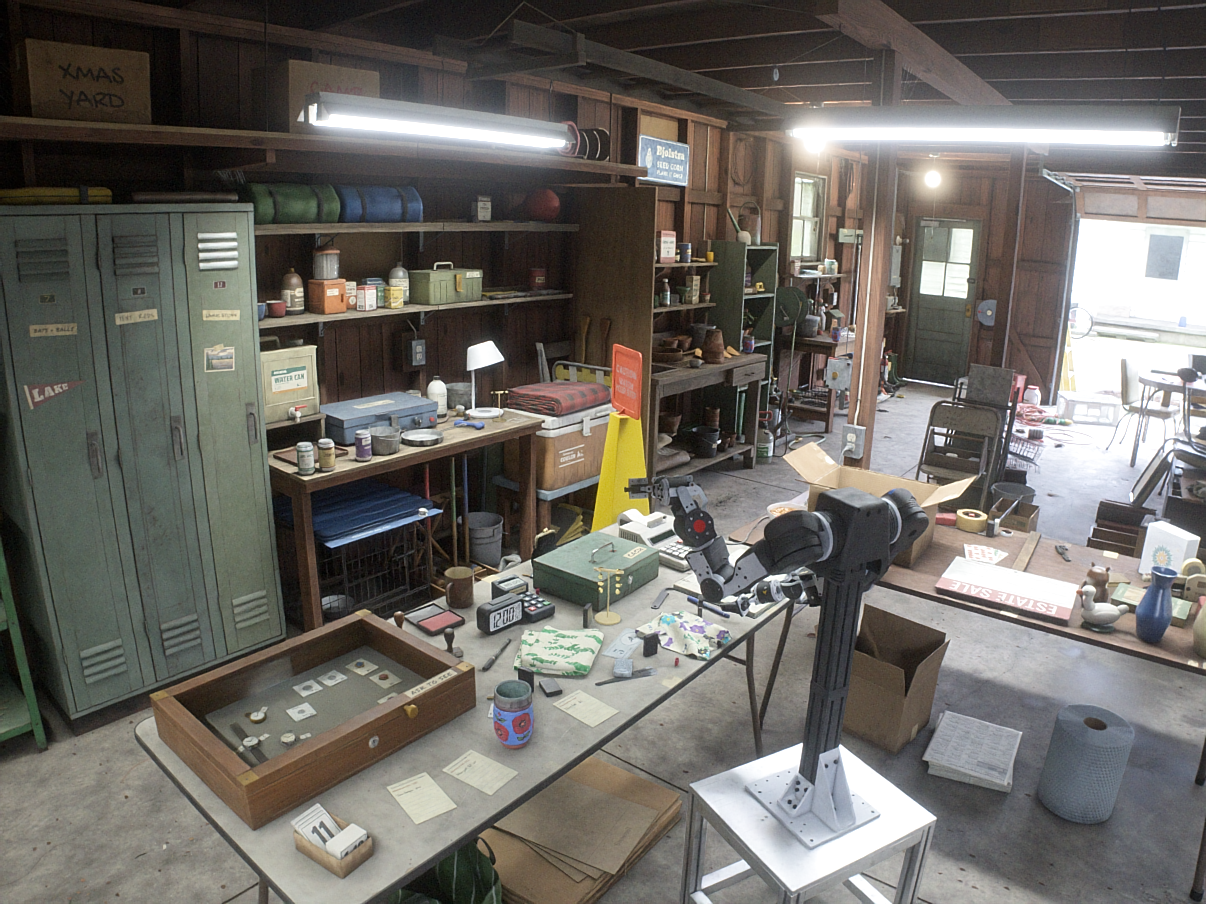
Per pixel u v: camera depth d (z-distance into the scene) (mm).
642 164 5346
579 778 2504
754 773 1945
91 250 2392
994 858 2227
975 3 2762
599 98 4889
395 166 3771
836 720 1750
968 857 2237
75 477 2472
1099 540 4439
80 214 2343
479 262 4494
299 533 3148
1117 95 3960
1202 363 6659
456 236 4324
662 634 2062
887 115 2460
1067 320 8596
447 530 4631
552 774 1524
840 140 7424
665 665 1942
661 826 2341
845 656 1707
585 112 4944
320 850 1231
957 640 3567
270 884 1202
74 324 2390
